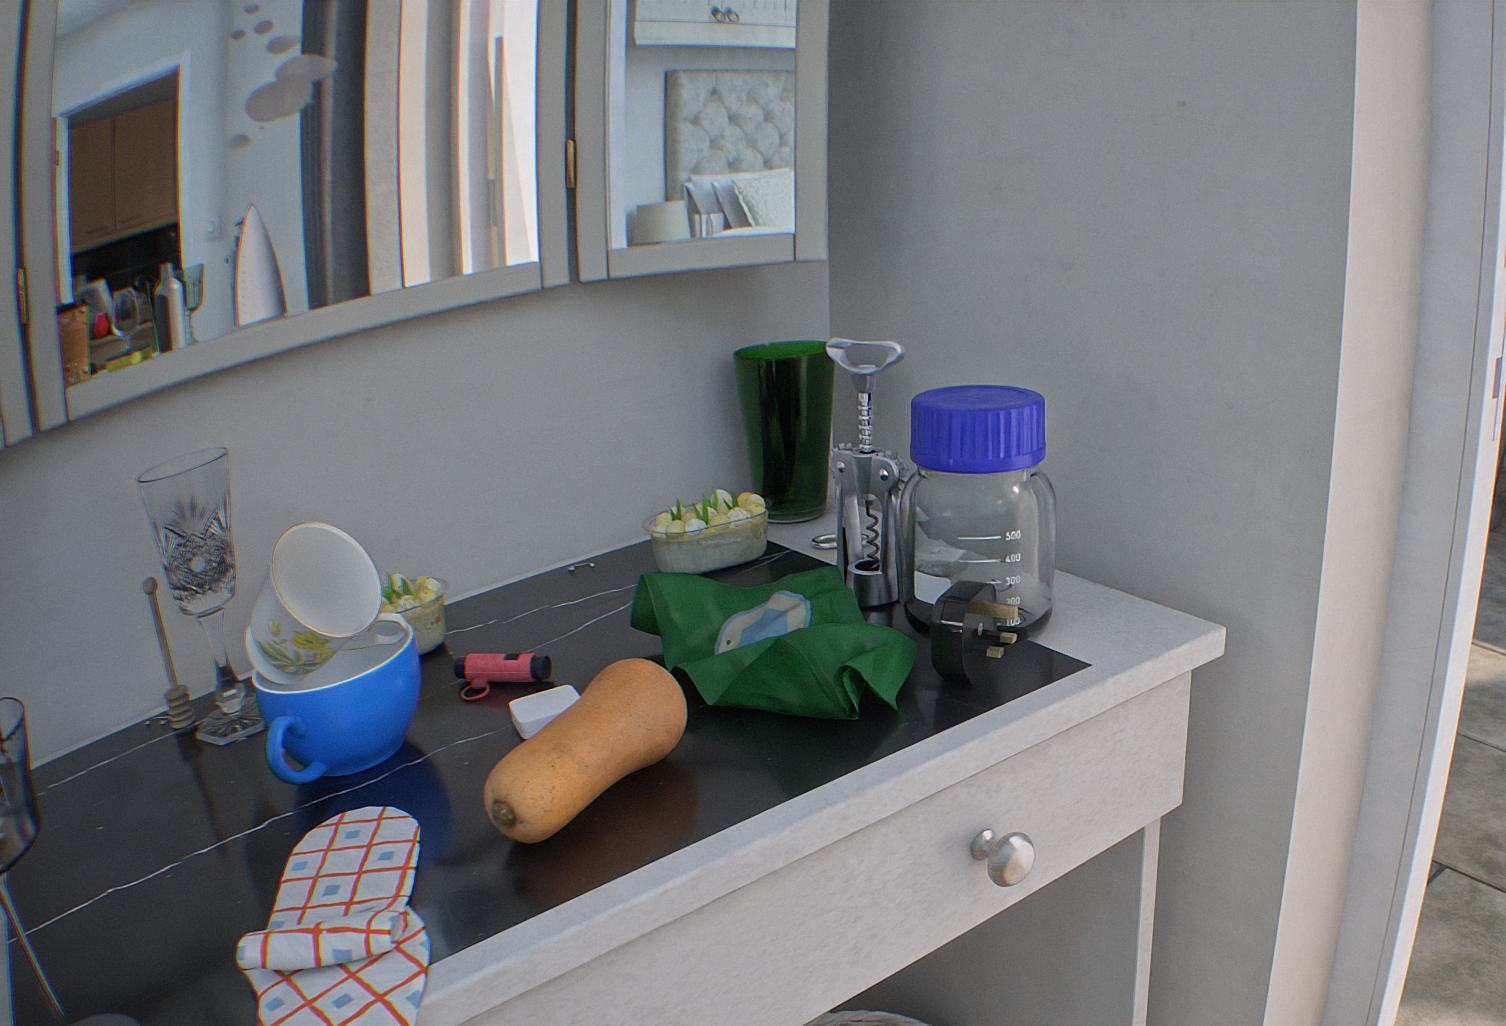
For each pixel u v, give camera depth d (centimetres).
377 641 62.2
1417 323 79.6
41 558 57.6
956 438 70.6
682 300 94.0
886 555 81.7
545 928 49.4
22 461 54.1
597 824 57.1
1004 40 81.1
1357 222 69.7
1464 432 80.4
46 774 58.0
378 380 75.8
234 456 68.4
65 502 58.1
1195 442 83.5
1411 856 96.1
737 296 98.0
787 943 62.2
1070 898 97.7
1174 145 75.2
